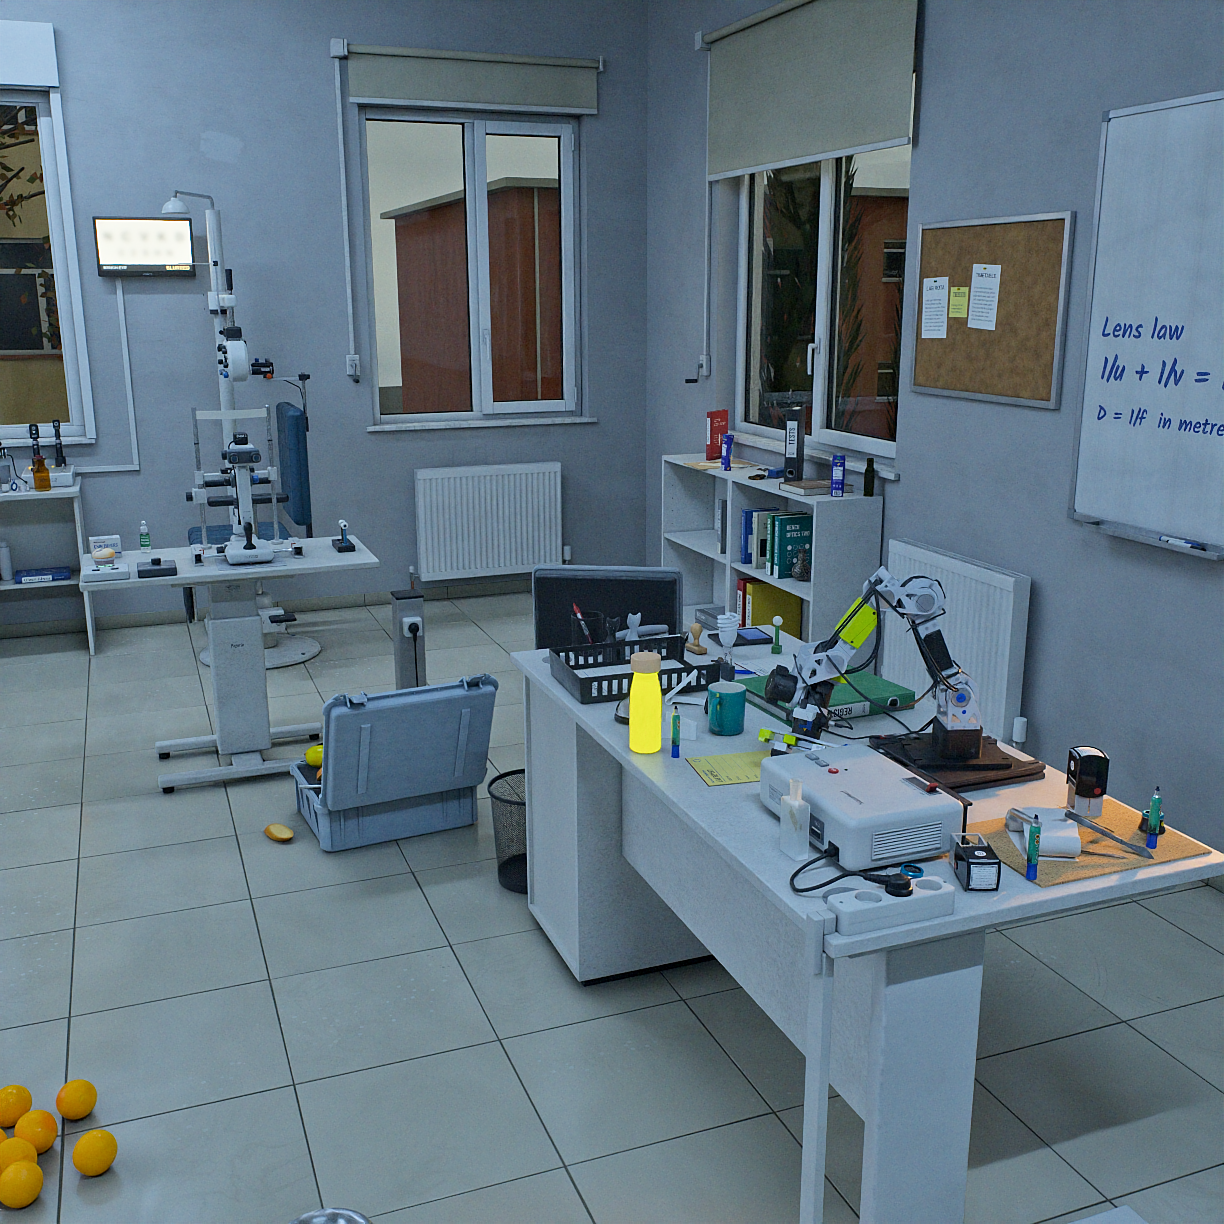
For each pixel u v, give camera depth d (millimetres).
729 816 2223
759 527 5424
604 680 2823
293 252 6265
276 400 6399
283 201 6194
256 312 6268
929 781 2136
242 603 4356
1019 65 4016
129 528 6287
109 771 4474
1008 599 4166
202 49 5913
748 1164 2454
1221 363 3369
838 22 4888
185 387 6229
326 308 6383
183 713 5086
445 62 6276
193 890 3583
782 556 5262
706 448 5997
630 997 3034
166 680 5518
